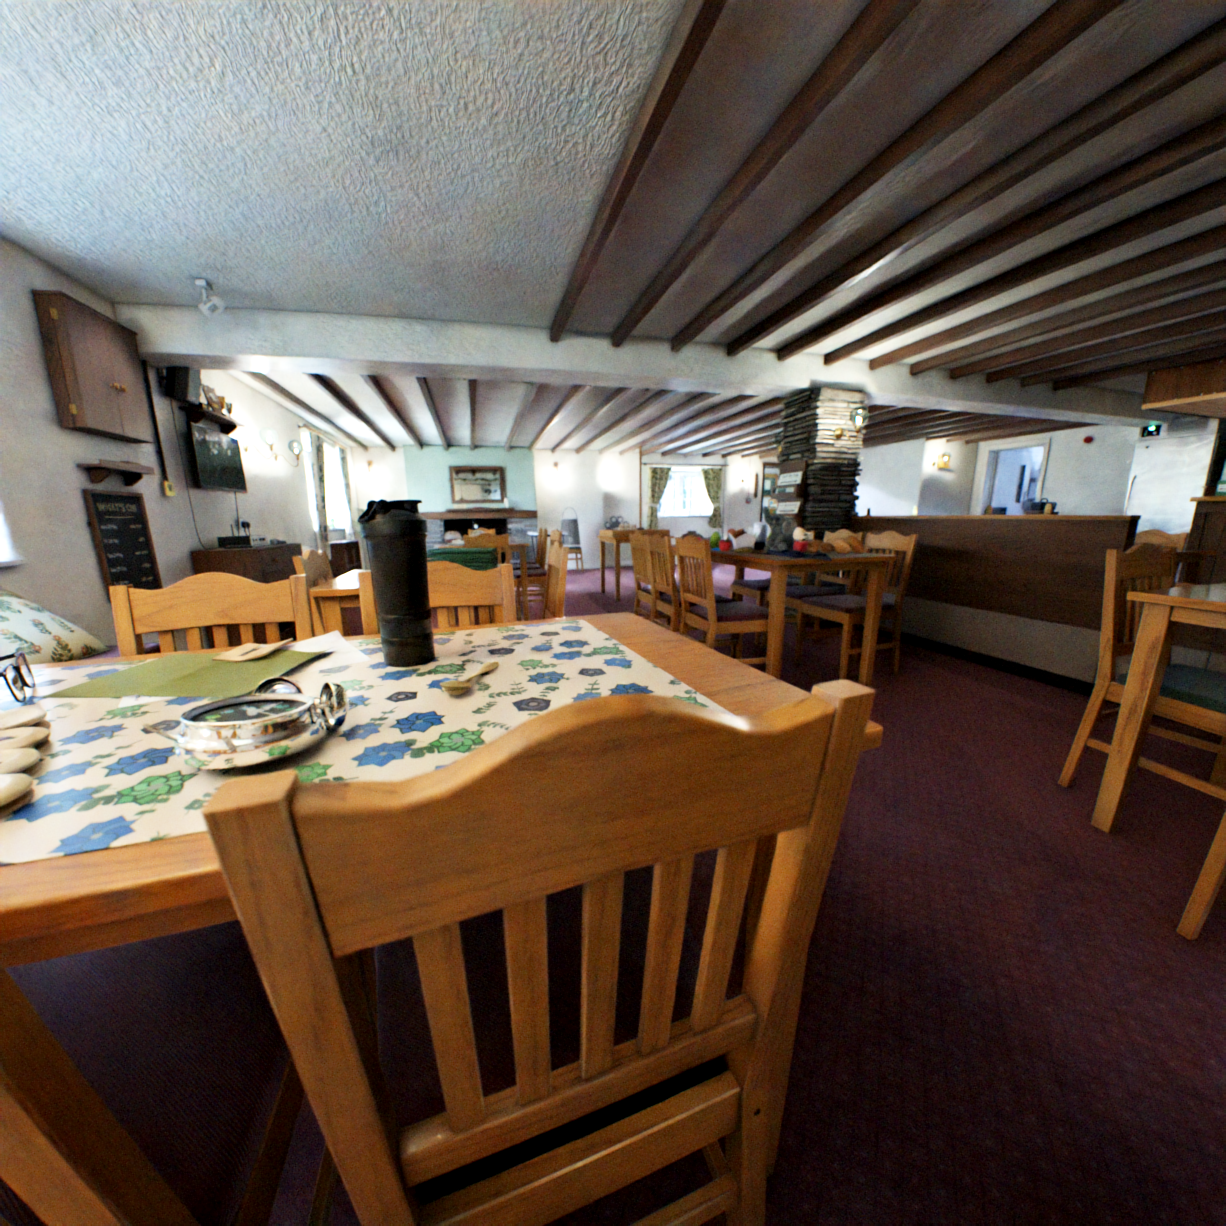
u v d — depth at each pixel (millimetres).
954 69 1272
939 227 1910
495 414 5746
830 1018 907
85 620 2244
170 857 302
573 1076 360
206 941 559
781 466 4215
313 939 218
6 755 399
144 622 941
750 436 7180
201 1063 428
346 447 7114
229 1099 406
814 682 2791
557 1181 387
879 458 8554
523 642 837
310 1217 496
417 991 508
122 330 2442
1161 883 1199
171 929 324
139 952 542
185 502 3145
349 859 214
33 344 2017
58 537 2118
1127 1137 691
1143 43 1154
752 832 309
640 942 562
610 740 242
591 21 1153
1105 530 2339
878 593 2579
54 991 486
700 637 3885
